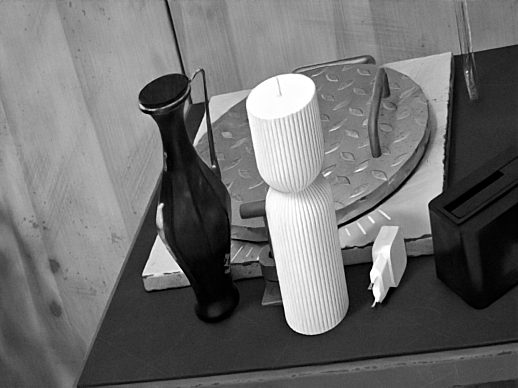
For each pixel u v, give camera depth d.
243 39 1.602
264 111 1.008
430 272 1.122
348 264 1.170
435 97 1.347
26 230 1.845
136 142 1.720
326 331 1.100
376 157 1.239
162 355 1.150
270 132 1.003
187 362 1.129
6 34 1.686
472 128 1.308
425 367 1.031
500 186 1.065
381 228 1.129
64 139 1.747
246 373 1.094
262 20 1.582
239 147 1.352
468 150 1.274
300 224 1.043
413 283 1.116
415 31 1.537
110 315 1.235
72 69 1.687
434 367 1.028
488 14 1.501
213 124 1.420
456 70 1.429
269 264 1.146
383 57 1.565
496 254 1.041
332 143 1.293
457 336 1.034
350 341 1.077
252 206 1.136
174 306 1.212
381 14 1.537
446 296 1.085
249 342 1.124
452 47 1.535
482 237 1.029
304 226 1.044
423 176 1.221
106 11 1.630
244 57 1.614
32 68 1.702
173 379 1.120
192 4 1.595
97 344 1.200
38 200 1.812
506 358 1.006
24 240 1.856
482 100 1.351
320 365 1.070
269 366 1.085
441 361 1.024
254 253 1.205
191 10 1.600
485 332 1.026
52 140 1.753
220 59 1.625
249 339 1.127
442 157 1.239
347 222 1.197
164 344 1.164
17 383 2.008
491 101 1.343
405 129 1.268
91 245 1.828
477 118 1.322
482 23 1.509
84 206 1.796
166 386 1.116
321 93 1.397
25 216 1.833
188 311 1.197
